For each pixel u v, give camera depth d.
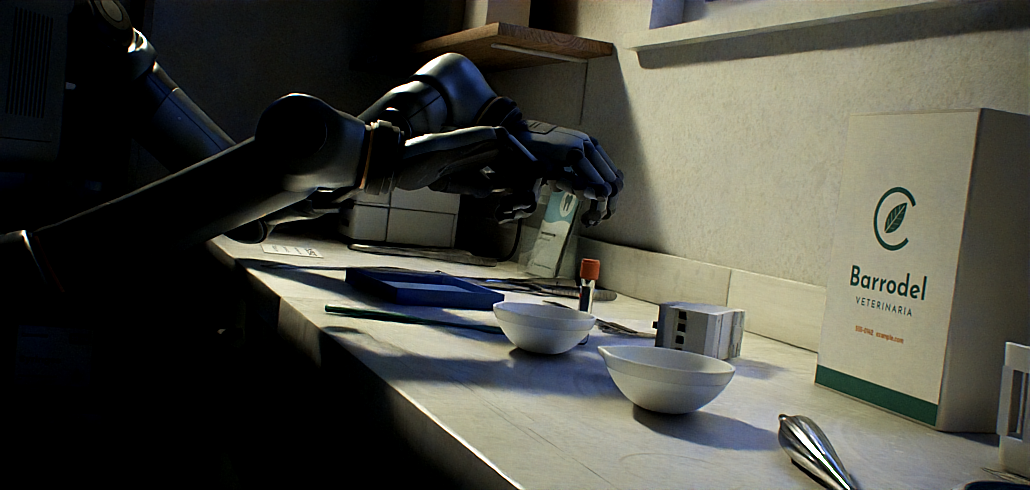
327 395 1.068
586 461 0.540
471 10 1.841
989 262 0.741
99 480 1.998
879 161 0.826
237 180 0.906
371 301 1.081
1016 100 0.910
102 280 0.869
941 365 0.741
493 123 1.114
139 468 2.306
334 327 0.880
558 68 1.793
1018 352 0.629
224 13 2.291
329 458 1.075
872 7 1.053
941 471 0.615
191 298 1.906
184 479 1.756
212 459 1.486
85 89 1.236
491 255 1.961
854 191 0.852
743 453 0.600
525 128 1.110
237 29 2.304
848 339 0.840
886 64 1.062
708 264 1.296
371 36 2.424
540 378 0.759
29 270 0.835
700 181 1.356
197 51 2.275
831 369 0.857
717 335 0.925
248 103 2.328
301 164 0.853
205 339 1.675
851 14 1.084
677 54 1.438
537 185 0.909
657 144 1.465
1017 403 0.760
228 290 1.495
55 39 1.095
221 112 2.307
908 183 0.792
